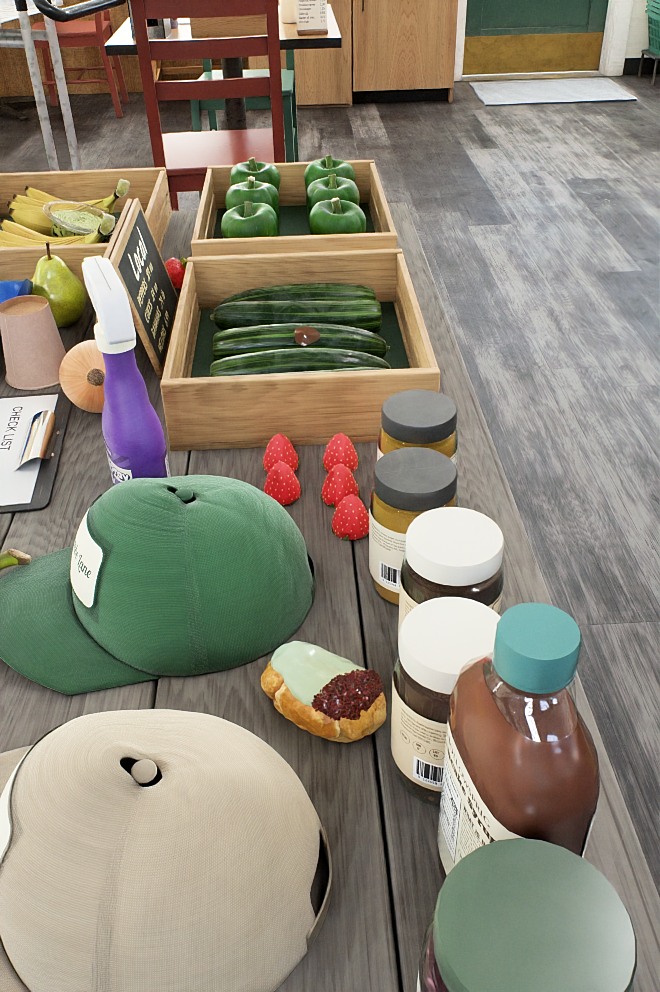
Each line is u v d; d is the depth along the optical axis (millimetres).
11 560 747
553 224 3549
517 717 399
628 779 1446
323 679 605
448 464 680
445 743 479
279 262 1142
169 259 1238
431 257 3294
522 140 4558
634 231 3465
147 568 640
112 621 653
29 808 462
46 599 703
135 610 643
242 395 883
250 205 1229
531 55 5768
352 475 832
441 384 1020
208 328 1128
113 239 1012
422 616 535
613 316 2852
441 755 536
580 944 350
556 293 3007
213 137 3006
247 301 1073
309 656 622
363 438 920
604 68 5759
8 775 577
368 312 1069
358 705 591
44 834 452
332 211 1245
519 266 3205
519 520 812
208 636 651
